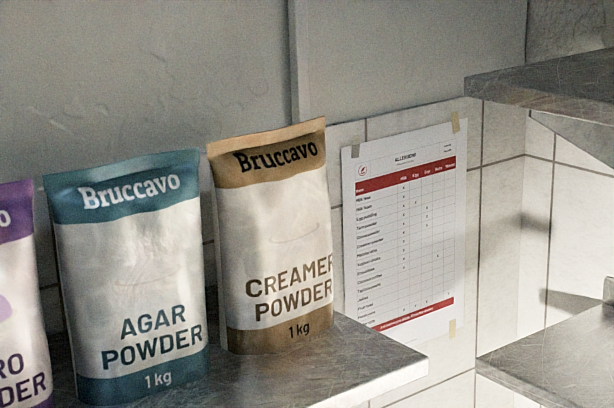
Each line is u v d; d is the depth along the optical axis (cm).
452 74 125.7
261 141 97.4
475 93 103.5
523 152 136.9
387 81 119.4
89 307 88.3
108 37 96.2
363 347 101.0
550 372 113.4
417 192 126.1
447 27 123.1
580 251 133.2
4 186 83.5
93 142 98.0
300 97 108.9
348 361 98.3
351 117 117.4
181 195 91.3
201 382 95.2
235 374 96.5
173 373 94.1
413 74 121.7
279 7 107.3
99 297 88.0
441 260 132.0
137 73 99.0
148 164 90.8
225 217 95.7
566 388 109.8
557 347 119.2
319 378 95.2
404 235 126.6
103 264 87.4
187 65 102.2
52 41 92.9
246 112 108.1
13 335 83.4
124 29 97.0
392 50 118.6
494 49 129.2
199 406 90.9
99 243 86.9
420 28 120.4
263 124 109.9
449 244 132.2
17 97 92.2
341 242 120.5
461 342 139.2
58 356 99.5
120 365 90.6
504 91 100.3
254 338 99.6
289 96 111.1
